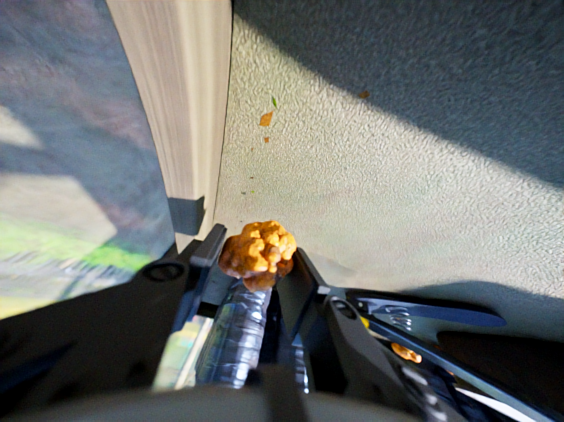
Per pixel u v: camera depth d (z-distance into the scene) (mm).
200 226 145
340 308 61
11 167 1428
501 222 127
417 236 149
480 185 107
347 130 94
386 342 452
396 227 143
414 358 357
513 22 69
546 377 229
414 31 70
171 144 81
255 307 218
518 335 247
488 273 169
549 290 169
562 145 92
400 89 80
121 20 56
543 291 171
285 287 89
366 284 237
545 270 154
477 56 73
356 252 184
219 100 86
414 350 225
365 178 112
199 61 62
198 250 55
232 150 116
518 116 84
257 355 202
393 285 222
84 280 3291
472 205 118
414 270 189
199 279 54
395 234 151
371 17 69
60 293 4801
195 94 66
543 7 68
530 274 160
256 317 213
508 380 242
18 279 3703
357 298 252
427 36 71
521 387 236
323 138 99
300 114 92
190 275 53
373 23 70
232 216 172
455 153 95
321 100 86
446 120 86
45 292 4731
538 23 70
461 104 82
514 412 285
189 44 56
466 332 280
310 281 67
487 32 70
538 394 229
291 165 115
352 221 145
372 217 137
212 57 69
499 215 123
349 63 77
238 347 187
